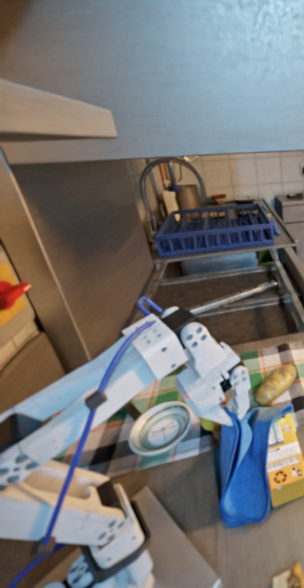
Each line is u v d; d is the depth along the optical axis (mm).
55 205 582
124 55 451
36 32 417
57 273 557
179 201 1861
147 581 302
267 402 520
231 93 507
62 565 327
